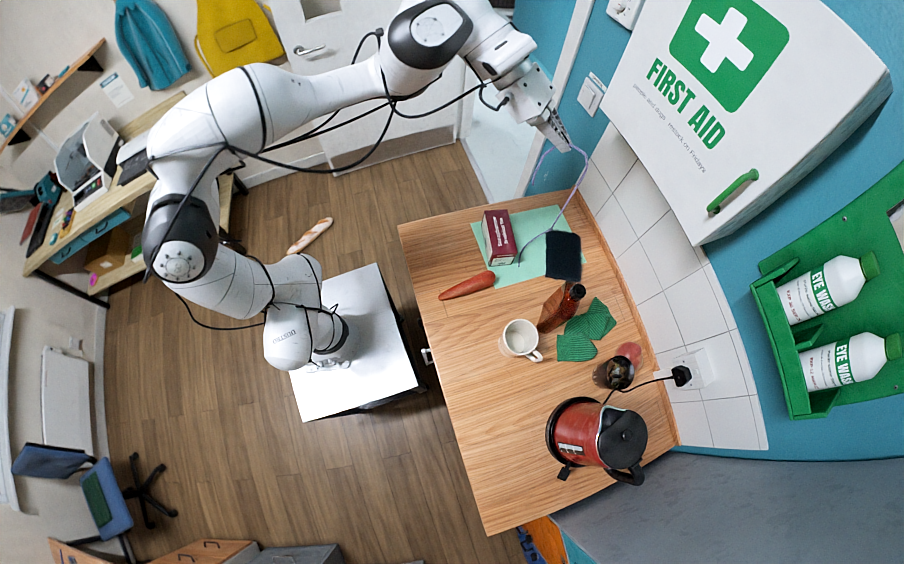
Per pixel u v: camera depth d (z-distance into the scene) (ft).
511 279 2.697
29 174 2.594
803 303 0.821
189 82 3.691
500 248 2.526
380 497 4.472
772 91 0.608
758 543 0.616
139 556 3.281
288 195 6.583
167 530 3.740
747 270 1.337
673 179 1.358
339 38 3.803
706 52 0.822
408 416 4.992
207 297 1.312
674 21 0.885
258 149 1.009
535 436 2.233
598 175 2.596
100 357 4.902
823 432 0.753
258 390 5.051
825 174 0.669
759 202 0.951
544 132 1.396
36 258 2.801
